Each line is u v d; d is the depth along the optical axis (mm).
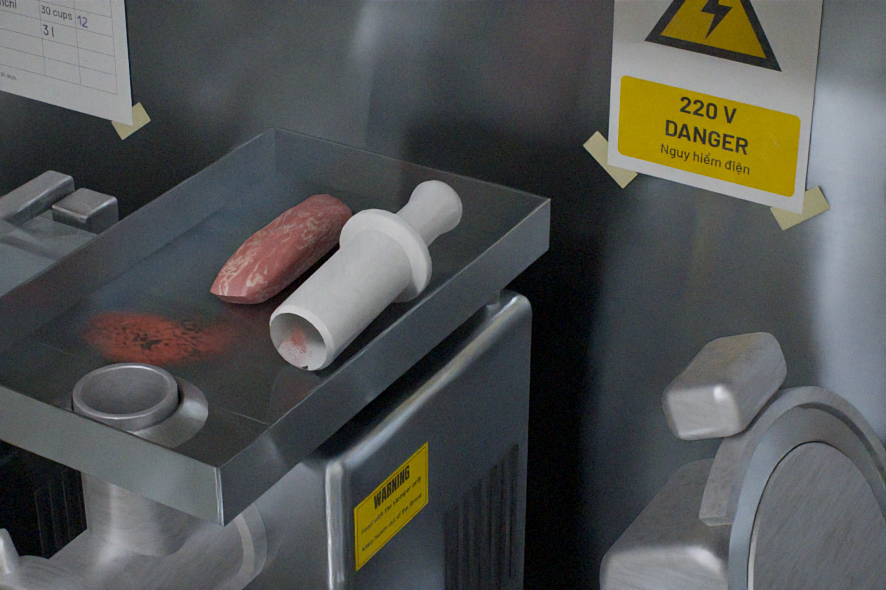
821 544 1228
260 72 1537
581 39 1369
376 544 1278
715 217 1373
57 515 1515
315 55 1500
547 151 1425
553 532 1581
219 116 1579
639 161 1384
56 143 1694
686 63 1330
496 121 1437
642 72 1352
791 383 1398
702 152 1354
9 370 1229
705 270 1396
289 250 1307
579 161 1414
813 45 1274
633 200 1403
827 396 1262
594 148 1400
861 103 1275
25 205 1533
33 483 1479
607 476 1526
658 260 1414
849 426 1294
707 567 1193
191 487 1090
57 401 1193
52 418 1129
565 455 1539
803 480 1221
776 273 1366
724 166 1349
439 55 1439
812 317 1365
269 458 1114
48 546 1516
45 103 1680
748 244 1368
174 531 1208
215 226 1401
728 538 1205
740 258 1376
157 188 1651
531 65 1400
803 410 1241
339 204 1373
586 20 1360
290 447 1132
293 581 1276
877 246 1314
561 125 1409
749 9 1287
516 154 1440
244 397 1203
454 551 1390
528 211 1371
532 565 1608
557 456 1544
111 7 1589
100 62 1622
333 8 1472
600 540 1558
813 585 1213
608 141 1391
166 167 1635
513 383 1404
